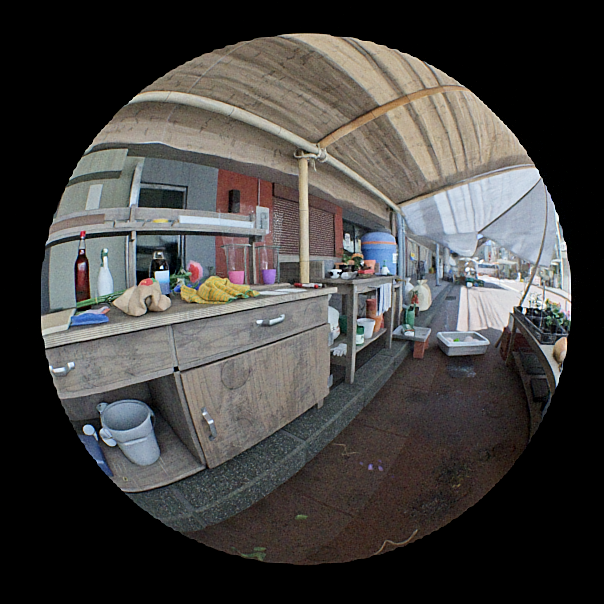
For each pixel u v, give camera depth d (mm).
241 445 715
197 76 457
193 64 349
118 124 438
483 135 1009
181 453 633
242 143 1001
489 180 1886
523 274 22523
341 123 1069
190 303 669
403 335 2190
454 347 2032
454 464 729
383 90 771
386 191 2098
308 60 529
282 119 937
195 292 840
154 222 811
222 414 655
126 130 504
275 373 840
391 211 2564
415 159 1459
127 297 481
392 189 2064
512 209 2308
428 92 716
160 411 843
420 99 825
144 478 434
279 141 1132
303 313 971
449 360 1966
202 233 1071
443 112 891
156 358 503
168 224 865
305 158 1225
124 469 422
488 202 2244
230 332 692
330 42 384
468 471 636
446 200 2375
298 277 1505
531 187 1629
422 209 2615
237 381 702
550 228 1420
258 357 770
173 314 512
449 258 11741
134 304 467
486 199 2206
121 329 403
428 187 2127
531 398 775
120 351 422
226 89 616
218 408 643
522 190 1781
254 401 763
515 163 1369
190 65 345
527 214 1959
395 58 456
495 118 667
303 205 1272
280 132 959
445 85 604
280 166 1247
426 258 21071
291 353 905
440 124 1019
